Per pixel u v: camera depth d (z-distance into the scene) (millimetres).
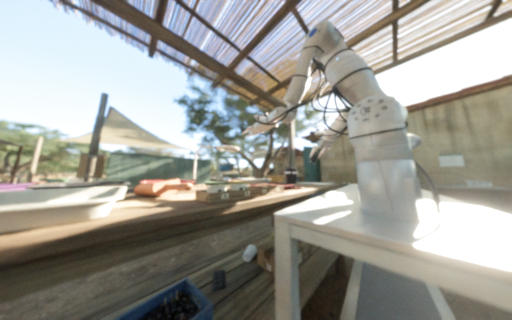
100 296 799
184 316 448
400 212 240
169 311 474
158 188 420
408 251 152
